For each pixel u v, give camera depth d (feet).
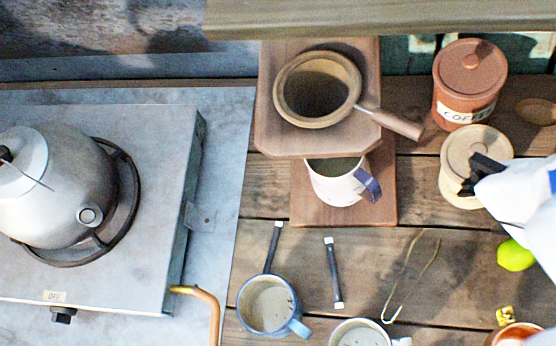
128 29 3.024
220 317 2.880
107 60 3.364
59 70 3.550
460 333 2.604
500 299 2.615
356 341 2.685
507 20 1.409
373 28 1.510
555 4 1.381
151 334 2.932
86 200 2.573
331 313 2.768
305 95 2.271
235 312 2.877
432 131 2.975
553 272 1.345
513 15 1.398
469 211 2.788
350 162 2.943
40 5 2.894
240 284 2.923
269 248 2.932
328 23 1.516
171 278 2.815
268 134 2.070
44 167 2.439
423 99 3.049
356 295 2.771
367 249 2.837
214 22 1.599
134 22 2.955
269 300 2.847
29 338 3.080
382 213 2.821
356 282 2.792
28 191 2.429
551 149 2.800
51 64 3.487
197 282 2.973
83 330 3.025
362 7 1.505
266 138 2.066
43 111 3.255
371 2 1.504
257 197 3.071
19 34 3.187
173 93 3.428
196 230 3.067
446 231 2.780
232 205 3.081
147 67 3.389
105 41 3.164
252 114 3.259
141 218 2.869
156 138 3.016
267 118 2.094
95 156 2.646
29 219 2.498
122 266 2.800
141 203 2.899
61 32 3.124
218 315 2.712
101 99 3.535
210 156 3.219
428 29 1.486
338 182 2.595
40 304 3.016
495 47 2.617
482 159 2.009
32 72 3.615
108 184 2.713
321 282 2.831
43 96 3.651
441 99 2.724
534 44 2.753
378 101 2.015
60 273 2.865
